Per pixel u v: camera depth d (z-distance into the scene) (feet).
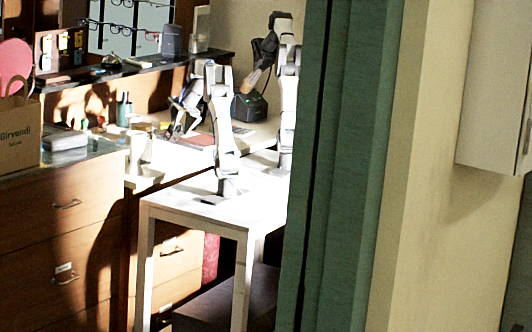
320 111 5.578
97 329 11.438
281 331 5.824
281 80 12.614
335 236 5.505
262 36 15.225
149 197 11.193
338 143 5.390
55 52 12.516
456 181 6.069
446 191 5.963
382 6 5.110
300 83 5.445
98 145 11.318
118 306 11.685
